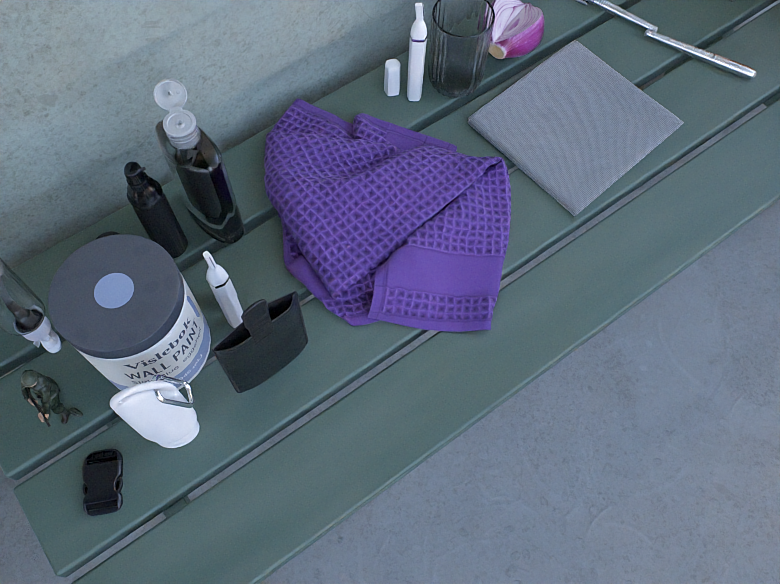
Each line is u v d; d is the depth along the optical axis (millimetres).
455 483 1088
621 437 1122
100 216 808
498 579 1033
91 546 628
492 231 745
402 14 868
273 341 624
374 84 845
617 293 737
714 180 796
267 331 592
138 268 602
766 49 876
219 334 712
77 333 577
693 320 1206
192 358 665
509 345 711
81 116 687
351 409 682
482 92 865
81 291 592
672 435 1124
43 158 695
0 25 570
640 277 745
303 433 672
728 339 1193
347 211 729
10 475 654
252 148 804
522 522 1066
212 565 623
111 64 666
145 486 650
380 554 1045
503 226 749
